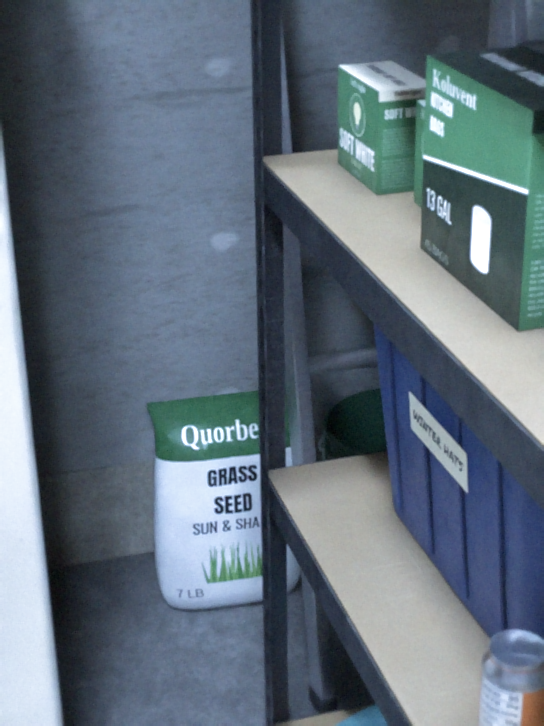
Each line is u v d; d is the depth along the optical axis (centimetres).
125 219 228.7
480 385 104.6
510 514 130.4
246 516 232.1
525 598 132.3
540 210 109.0
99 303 233.7
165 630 235.5
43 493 245.9
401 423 156.8
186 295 237.9
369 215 140.3
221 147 228.3
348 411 250.5
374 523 166.1
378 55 229.5
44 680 170.4
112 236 229.3
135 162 225.1
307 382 201.3
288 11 221.8
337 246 134.1
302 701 218.1
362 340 252.1
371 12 226.0
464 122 117.4
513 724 123.9
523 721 123.7
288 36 223.6
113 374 240.2
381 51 229.4
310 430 202.8
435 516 152.6
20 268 227.0
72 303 232.3
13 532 160.2
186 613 239.9
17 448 155.8
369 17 226.3
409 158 145.3
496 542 135.8
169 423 226.6
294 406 203.2
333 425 246.7
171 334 240.2
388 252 130.5
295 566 240.9
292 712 215.7
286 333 201.9
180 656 229.0
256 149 158.3
